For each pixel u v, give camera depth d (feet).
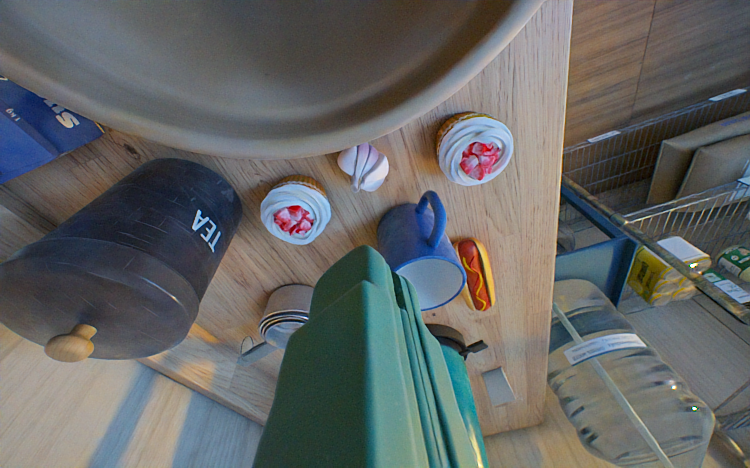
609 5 3.250
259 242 1.099
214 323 1.375
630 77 3.767
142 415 1.071
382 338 0.191
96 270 0.517
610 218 2.753
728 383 2.657
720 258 3.017
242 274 1.194
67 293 0.524
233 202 0.920
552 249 1.288
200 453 1.235
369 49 0.546
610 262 2.648
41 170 0.851
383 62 0.519
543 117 0.904
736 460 2.309
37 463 0.789
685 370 2.824
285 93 0.536
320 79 0.550
